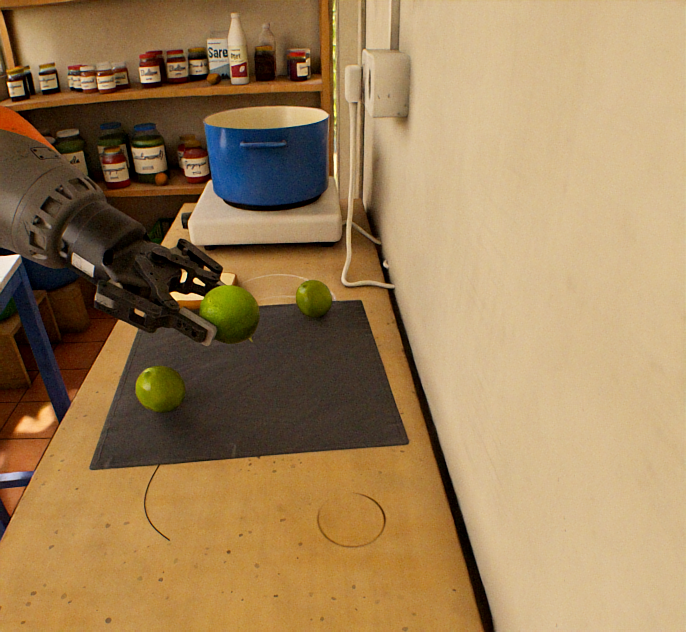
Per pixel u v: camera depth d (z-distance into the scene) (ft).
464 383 1.489
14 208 1.599
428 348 1.942
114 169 7.644
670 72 0.561
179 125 8.355
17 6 6.301
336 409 1.927
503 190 1.141
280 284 2.774
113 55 7.730
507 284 1.138
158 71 7.133
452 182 1.548
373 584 1.361
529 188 1.004
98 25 7.471
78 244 1.633
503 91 1.106
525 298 1.044
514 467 1.133
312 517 1.538
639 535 0.677
